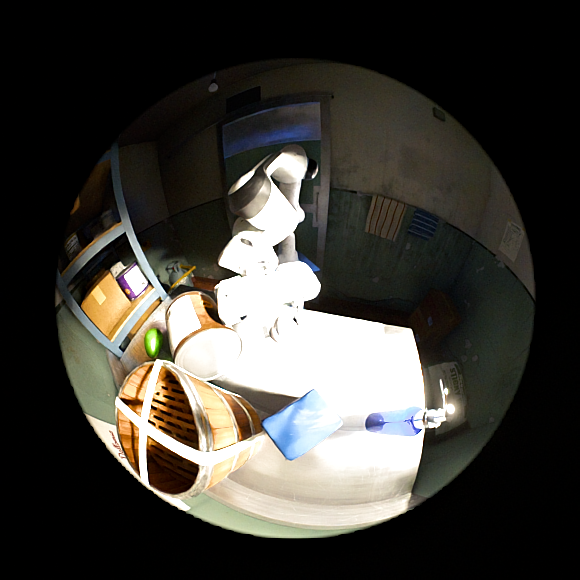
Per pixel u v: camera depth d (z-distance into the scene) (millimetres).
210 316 231
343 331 357
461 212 454
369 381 252
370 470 101
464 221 480
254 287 247
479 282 501
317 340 342
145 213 883
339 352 313
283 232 291
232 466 67
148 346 244
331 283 1437
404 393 213
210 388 133
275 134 555
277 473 119
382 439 149
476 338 475
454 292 859
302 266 278
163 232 1272
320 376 273
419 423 76
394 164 520
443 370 563
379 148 477
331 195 858
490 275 360
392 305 1376
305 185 828
